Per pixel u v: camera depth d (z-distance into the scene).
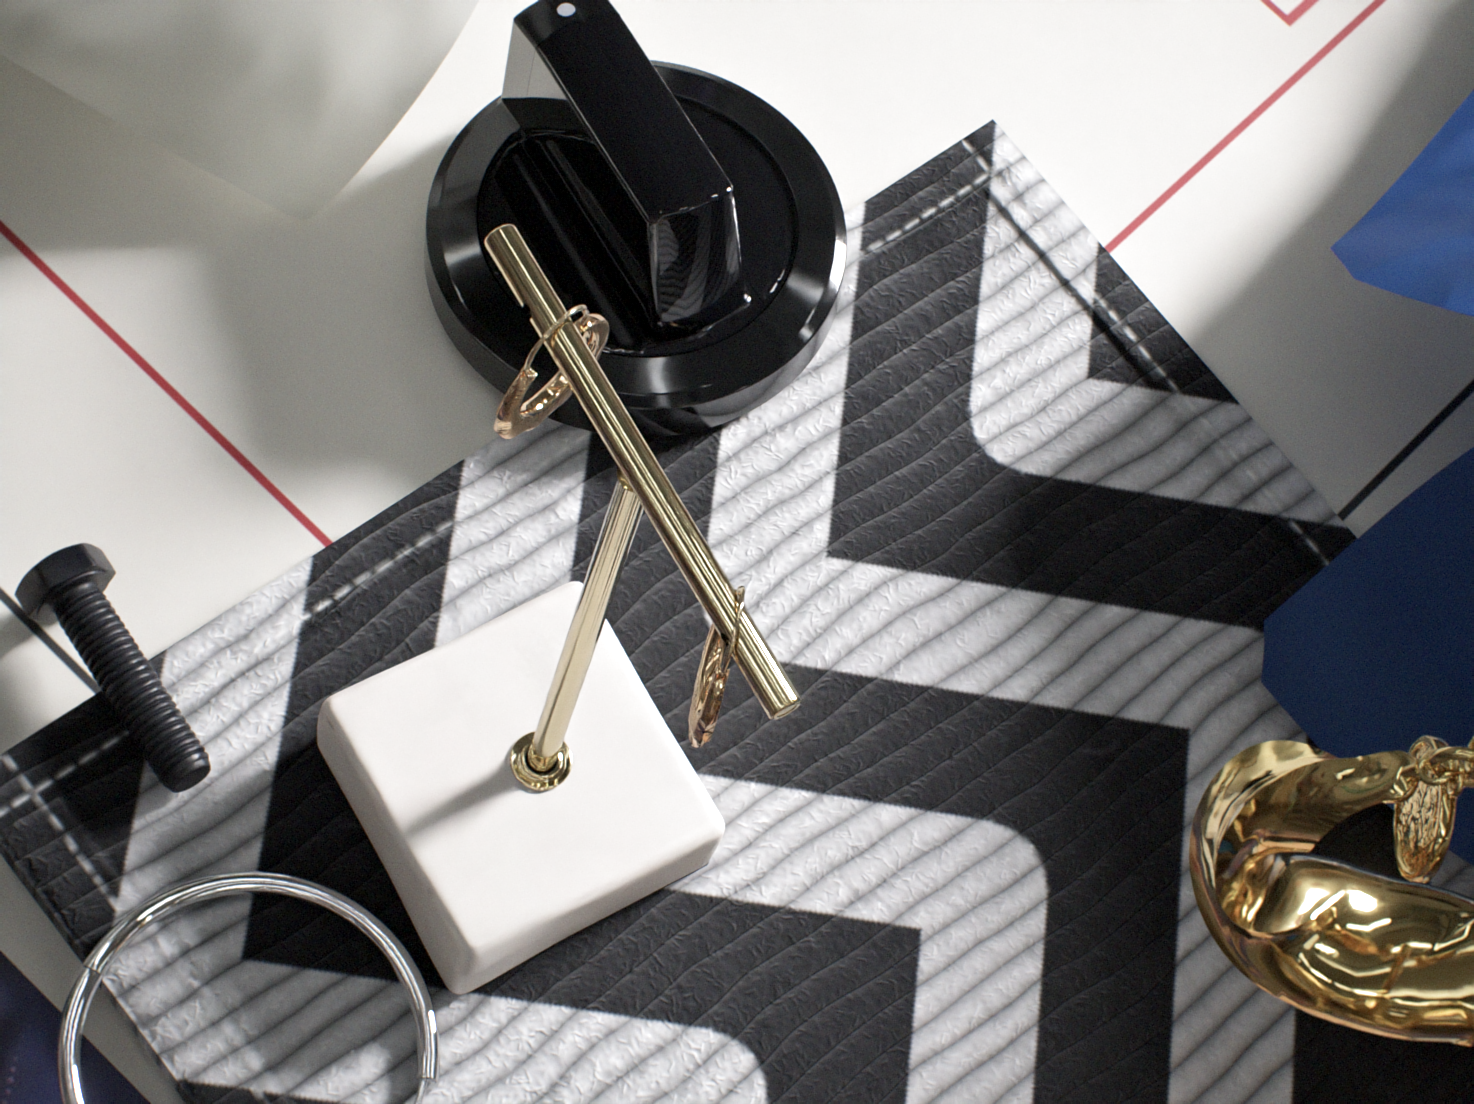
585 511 0.419
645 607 0.415
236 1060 0.386
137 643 0.407
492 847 0.387
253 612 0.407
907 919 0.406
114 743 0.398
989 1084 0.400
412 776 0.389
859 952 0.403
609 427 0.323
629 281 0.420
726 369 0.419
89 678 0.405
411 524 0.414
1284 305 0.451
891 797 0.411
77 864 0.392
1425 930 0.298
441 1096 0.388
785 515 0.423
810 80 0.452
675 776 0.394
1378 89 0.466
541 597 0.400
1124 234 0.451
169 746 0.392
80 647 0.397
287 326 0.426
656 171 0.410
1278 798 0.276
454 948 0.384
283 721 0.402
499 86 0.444
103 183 0.429
